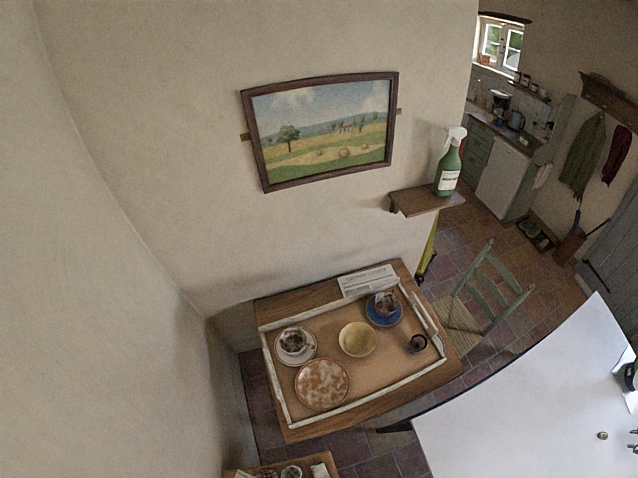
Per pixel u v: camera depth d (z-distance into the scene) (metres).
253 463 1.071
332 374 0.741
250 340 1.581
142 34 0.391
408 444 1.252
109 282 0.561
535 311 1.699
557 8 0.988
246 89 0.579
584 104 1.277
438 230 2.436
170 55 0.457
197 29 0.434
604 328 0.689
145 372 0.591
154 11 0.363
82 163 0.508
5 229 0.239
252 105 0.613
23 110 0.268
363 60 0.600
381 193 0.989
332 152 0.794
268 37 0.500
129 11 0.336
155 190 0.701
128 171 0.625
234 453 0.922
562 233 1.993
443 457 0.574
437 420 0.664
